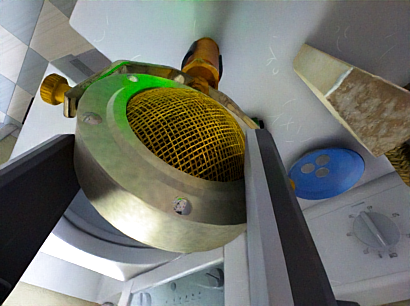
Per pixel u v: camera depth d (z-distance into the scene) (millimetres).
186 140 70
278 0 226
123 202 57
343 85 163
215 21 243
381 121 181
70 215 681
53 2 986
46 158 69
